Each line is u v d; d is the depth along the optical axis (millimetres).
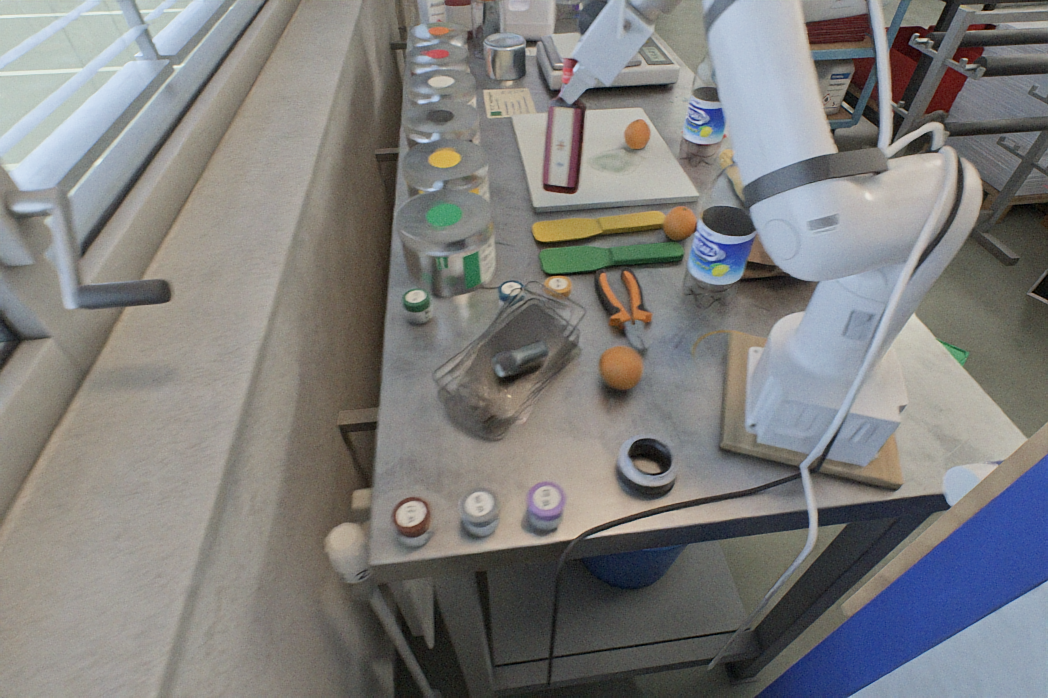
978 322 2032
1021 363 1889
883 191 386
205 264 694
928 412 619
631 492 548
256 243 725
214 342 597
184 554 433
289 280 755
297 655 657
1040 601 258
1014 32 1888
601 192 929
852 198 376
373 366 1282
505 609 1131
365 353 1207
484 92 1254
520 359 576
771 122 385
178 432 515
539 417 615
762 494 548
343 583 875
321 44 1274
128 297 486
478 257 735
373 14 1848
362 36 1575
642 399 633
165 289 495
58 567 426
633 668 1055
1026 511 260
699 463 573
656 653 1073
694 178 984
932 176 398
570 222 873
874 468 552
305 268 832
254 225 754
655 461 575
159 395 546
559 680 1042
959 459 576
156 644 388
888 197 385
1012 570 270
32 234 496
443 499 545
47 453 525
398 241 851
